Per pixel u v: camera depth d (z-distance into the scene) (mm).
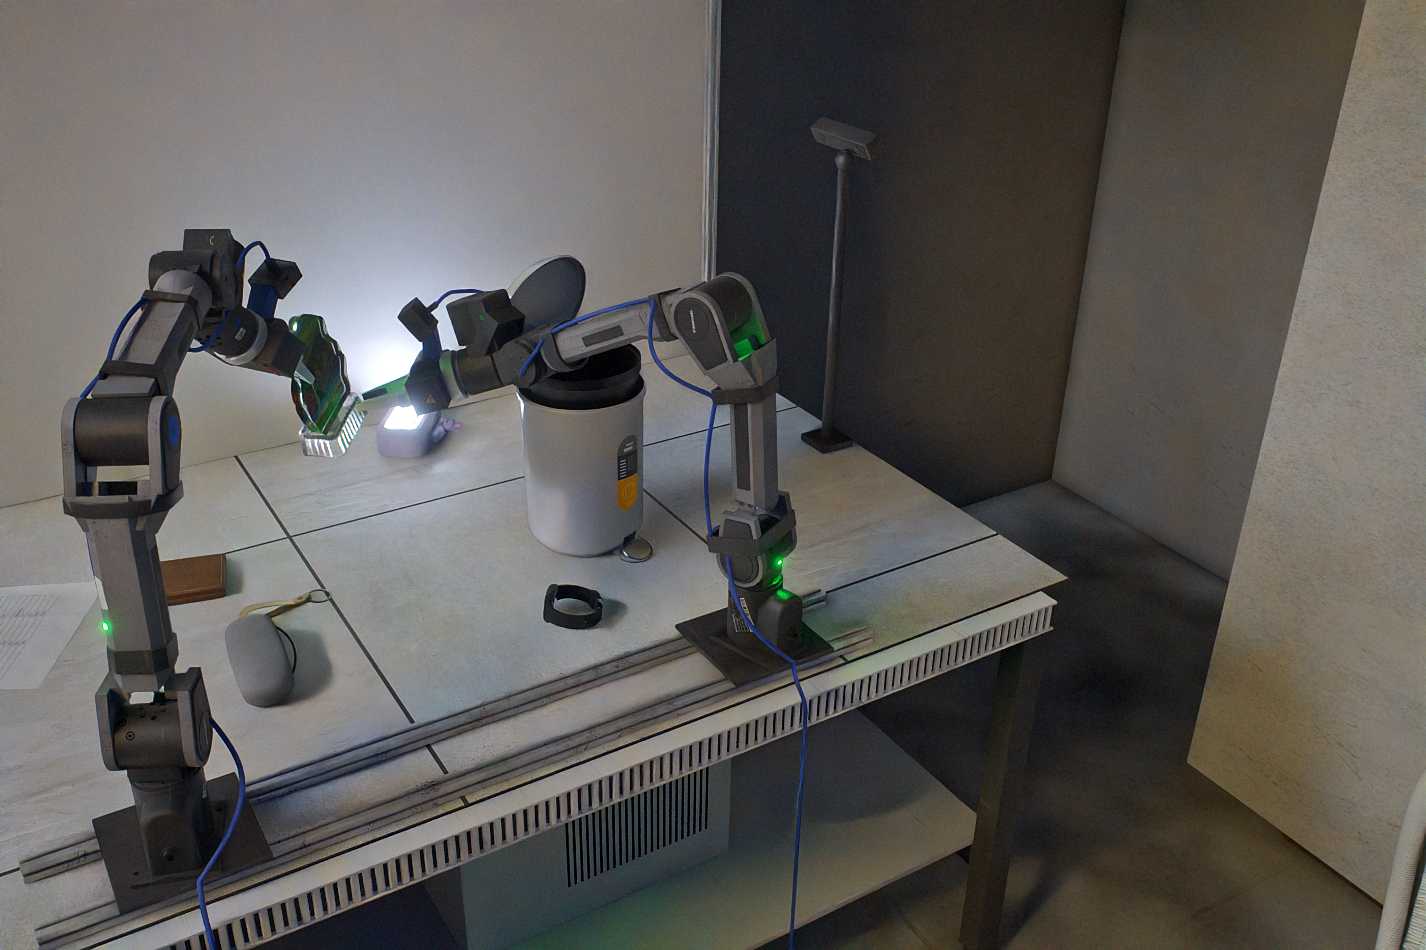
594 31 2072
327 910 1293
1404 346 1838
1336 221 1883
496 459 2048
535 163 2111
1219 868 2285
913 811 2060
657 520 1890
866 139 1842
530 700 1505
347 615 1666
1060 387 3403
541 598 1708
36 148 1727
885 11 2650
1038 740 2580
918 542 1848
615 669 1551
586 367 1816
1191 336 3030
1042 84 2946
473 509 1909
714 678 1530
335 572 1754
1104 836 2350
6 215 1740
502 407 2214
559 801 1399
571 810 1411
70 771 1401
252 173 1885
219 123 1834
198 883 1212
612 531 1774
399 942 1814
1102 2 2938
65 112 1728
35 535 1825
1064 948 2124
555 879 1802
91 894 1250
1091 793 2449
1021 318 3222
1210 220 2913
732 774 2128
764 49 2543
